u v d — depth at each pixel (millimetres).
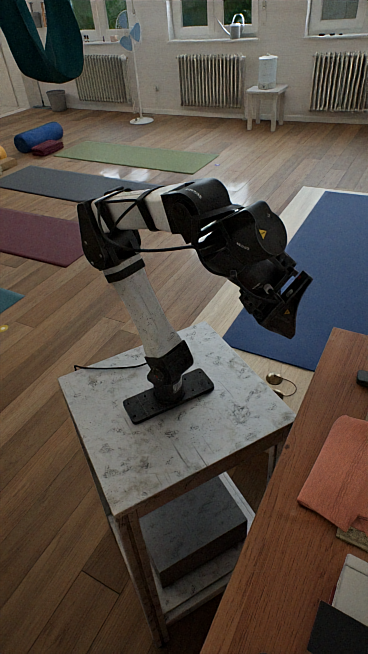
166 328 827
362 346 925
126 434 875
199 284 2616
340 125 5060
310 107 5099
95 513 1512
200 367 1013
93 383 996
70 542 1440
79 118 6255
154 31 5569
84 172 4393
